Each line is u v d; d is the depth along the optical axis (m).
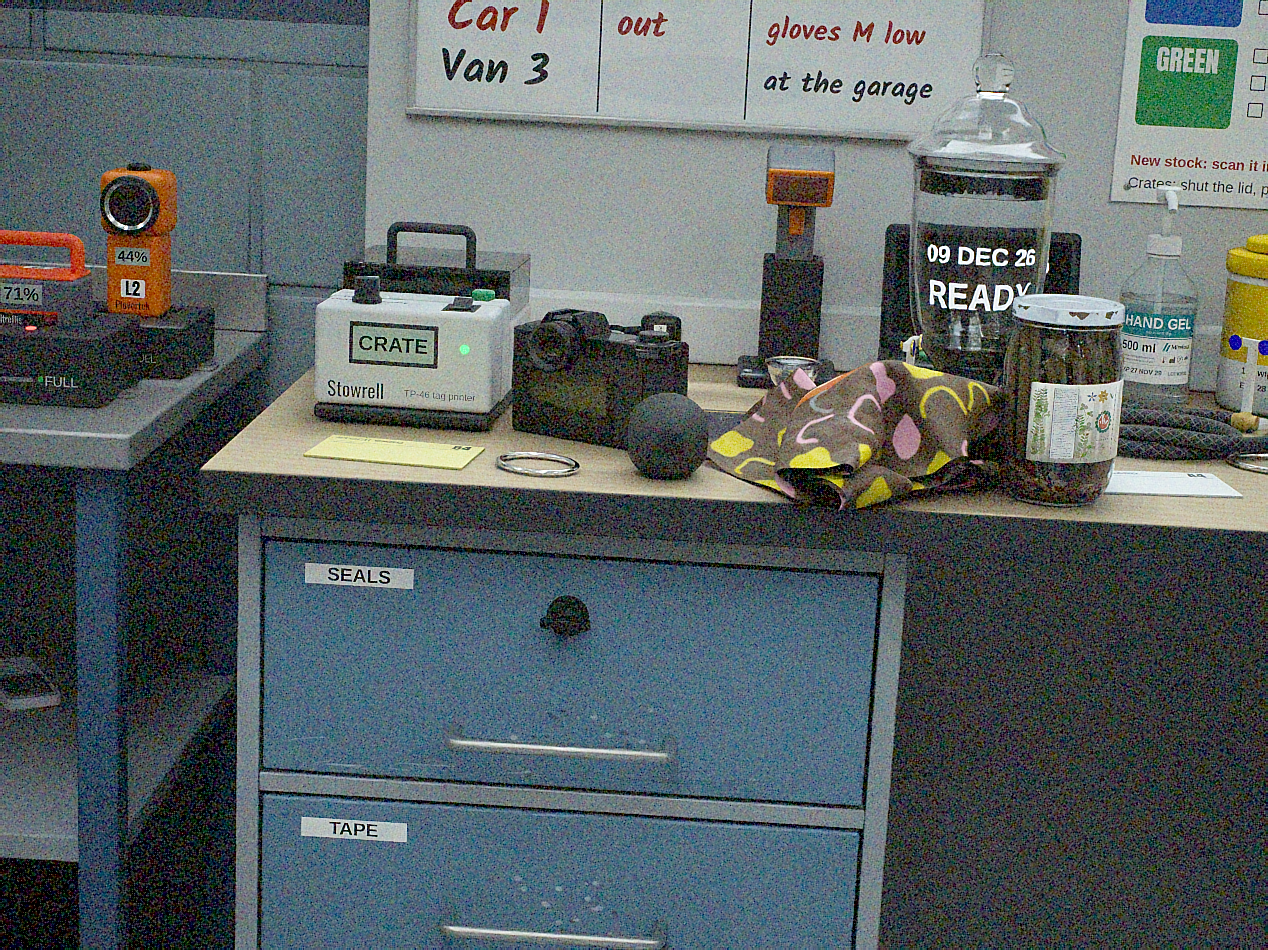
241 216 2.260
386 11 2.170
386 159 2.202
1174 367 2.081
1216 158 2.156
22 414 1.814
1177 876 2.332
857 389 1.654
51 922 2.447
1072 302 1.673
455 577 1.712
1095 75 2.149
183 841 2.417
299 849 1.769
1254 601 2.261
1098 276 2.192
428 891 1.772
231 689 2.283
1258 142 2.151
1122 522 1.633
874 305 2.210
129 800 1.957
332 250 2.262
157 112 2.241
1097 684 2.289
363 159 2.240
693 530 1.648
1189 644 2.275
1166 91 2.145
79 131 2.249
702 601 1.706
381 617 1.722
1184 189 2.165
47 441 1.762
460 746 1.699
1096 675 2.287
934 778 2.321
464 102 2.178
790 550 1.694
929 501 1.667
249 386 2.300
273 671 1.737
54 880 2.438
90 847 1.870
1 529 2.347
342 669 1.734
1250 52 2.133
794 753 1.730
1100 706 2.295
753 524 1.644
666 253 2.209
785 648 1.711
